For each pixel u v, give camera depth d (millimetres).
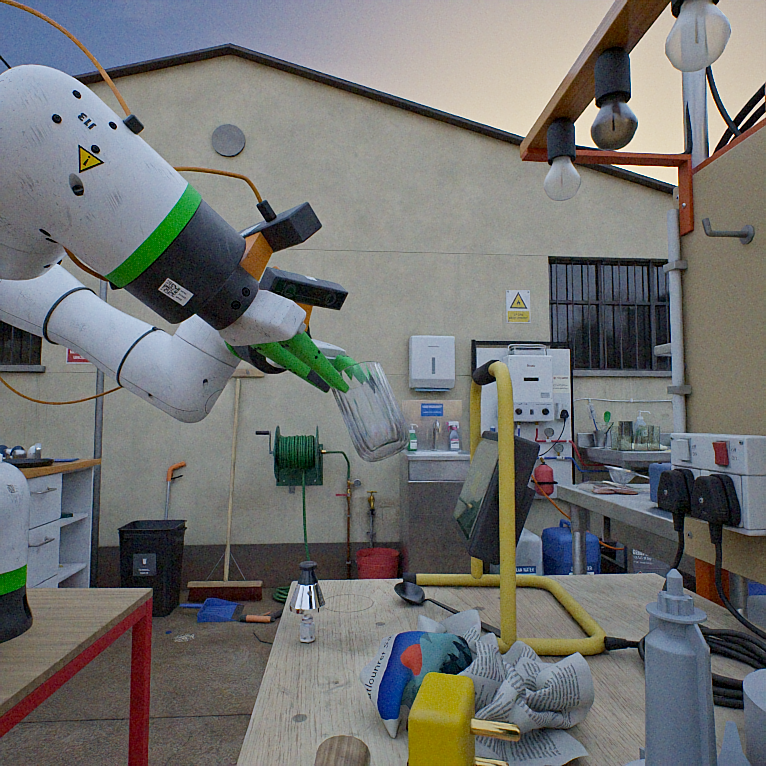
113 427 3473
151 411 3497
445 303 3695
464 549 3083
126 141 394
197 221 428
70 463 2504
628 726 414
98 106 386
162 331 828
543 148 755
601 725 416
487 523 566
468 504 659
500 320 3718
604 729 410
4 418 3424
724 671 504
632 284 3908
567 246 3790
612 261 3883
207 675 2300
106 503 3440
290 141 3682
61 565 2656
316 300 720
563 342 3691
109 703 2074
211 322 483
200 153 3629
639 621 628
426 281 3695
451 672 416
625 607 674
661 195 3869
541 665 459
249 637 2697
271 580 3477
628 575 811
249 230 529
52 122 358
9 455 2621
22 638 788
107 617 871
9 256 445
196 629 2797
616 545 3400
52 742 1825
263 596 3314
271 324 470
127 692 2157
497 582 751
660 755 322
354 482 3535
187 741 1834
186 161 3618
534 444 571
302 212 479
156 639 2671
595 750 384
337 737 353
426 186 3737
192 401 791
